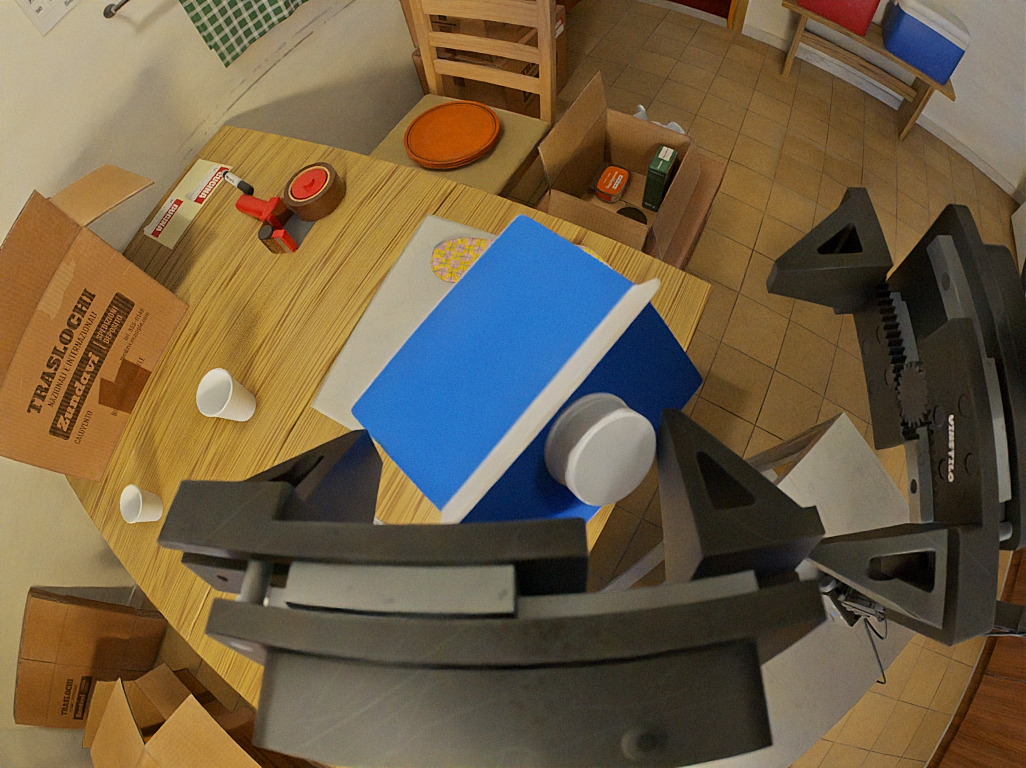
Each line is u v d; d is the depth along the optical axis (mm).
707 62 1832
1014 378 76
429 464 130
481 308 138
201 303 754
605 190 1075
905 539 90
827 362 1334
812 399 1305
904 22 1053
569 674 60
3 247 322
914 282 126
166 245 824
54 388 520
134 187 555
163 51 689
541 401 123
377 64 1345
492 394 130
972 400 81
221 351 714
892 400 129
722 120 1692
